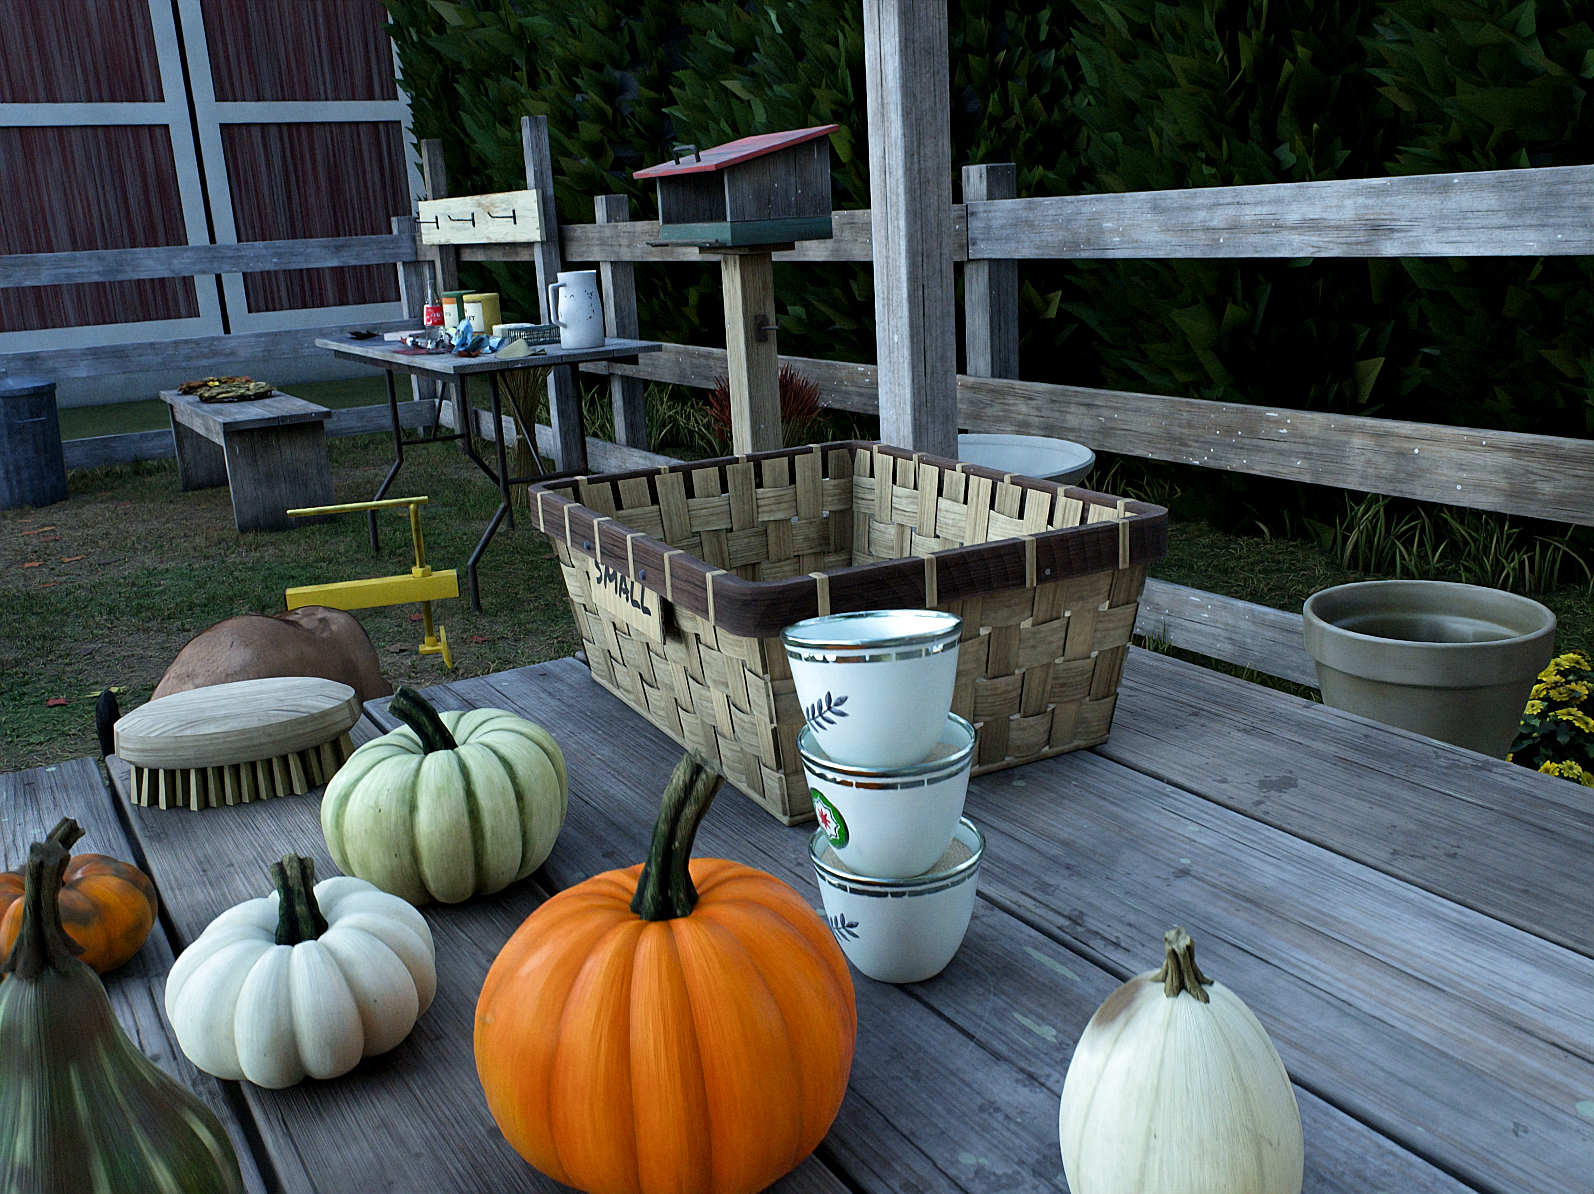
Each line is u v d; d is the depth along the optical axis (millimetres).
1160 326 4590
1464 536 4116
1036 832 630
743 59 6118
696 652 692
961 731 515
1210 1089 337
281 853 655
